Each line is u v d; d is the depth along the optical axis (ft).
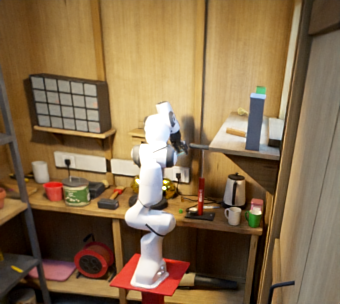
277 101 7.753
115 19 7.082
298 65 4.096
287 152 4.586
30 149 8.398
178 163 8.478
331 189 2.058
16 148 6.622
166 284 6.430
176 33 7.174
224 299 8.914
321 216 2.258
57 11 7.039
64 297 9.340
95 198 7.852
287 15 6.981
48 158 8.494
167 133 6.104
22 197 7.052
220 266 9.871
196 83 7.499
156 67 7.484
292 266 3.369
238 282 9.626
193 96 7.744
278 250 4.844
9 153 8.457
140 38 7.232
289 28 6.968
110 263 9.159
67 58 7.441
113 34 7.209
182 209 7.905
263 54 7.319
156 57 7.393
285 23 7.046
